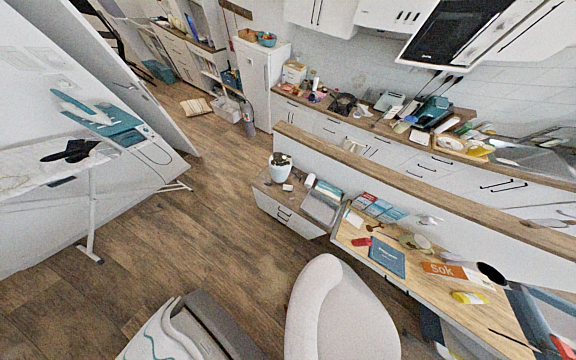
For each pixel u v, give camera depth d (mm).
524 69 1362
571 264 775
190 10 2412
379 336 1023
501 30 1079
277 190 1152
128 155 1463
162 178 1815
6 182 932
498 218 811
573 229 1544
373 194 1030
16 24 943
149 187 1598
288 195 1136
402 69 1587
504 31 1078
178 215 1716
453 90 1547
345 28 1373
